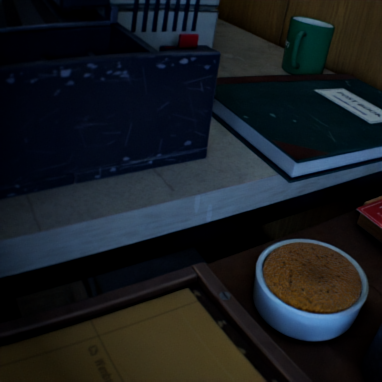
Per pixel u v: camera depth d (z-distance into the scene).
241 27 1.005
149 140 0.354
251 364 0.253
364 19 0.735
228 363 0.250
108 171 0.339
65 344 0.223
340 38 0.784
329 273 0.334
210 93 0.376
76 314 0.241
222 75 0.646
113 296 0.264
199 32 0.674
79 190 0.316
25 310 0.829
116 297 0.264
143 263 0.744
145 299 0.280
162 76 0.333
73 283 0.852
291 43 0.704
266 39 0.943
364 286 0.336
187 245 0.411
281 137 0.427
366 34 0.738
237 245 1.175
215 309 0.295
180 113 0.364
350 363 0.302
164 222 0.343
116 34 0.531
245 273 0.368
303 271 0.330
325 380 0.283
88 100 0.296
